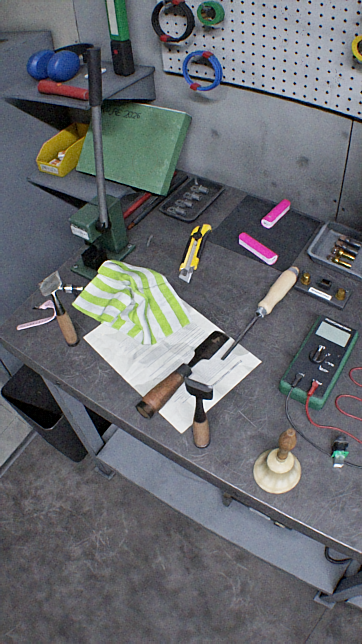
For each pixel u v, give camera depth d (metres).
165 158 1.137
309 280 0.982
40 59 1.031
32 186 1.408
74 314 0.989
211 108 1.080
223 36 0.880
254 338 0.922
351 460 0.749
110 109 1.189
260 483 0.733
